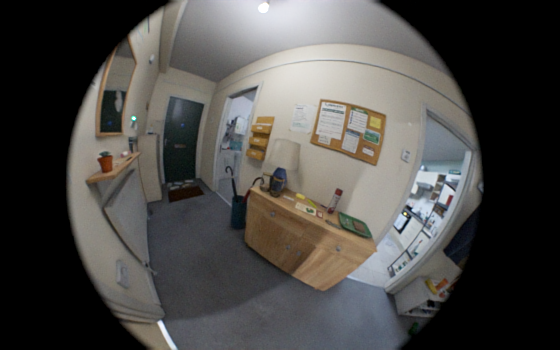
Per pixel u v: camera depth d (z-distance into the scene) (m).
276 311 0.423
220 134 1.639
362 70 0.359
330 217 0.632
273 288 0.637
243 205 1.165
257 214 0.795
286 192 0.887
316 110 0.717
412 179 0.339
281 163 0.704
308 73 0.641
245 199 1.139
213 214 1.381
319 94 0.660
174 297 0.240
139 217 0.417
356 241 0.412
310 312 0.409
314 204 0.738
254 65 0.943
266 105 0.974
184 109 1.345
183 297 0.285
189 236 0.864
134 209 0.354
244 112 2.720
